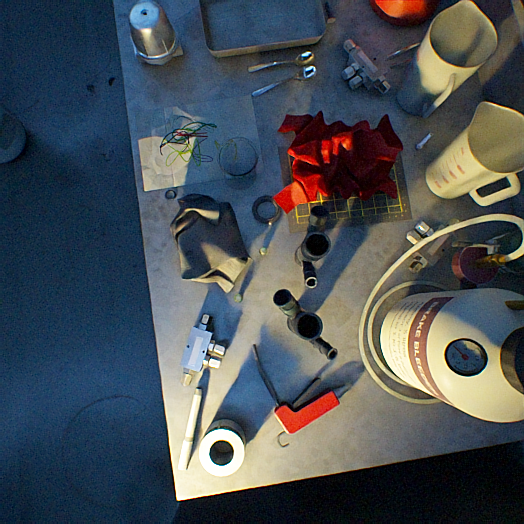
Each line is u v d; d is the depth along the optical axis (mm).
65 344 1551
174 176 705
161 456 1495
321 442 646
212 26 735
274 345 667
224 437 595
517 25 615
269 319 672
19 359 1544
